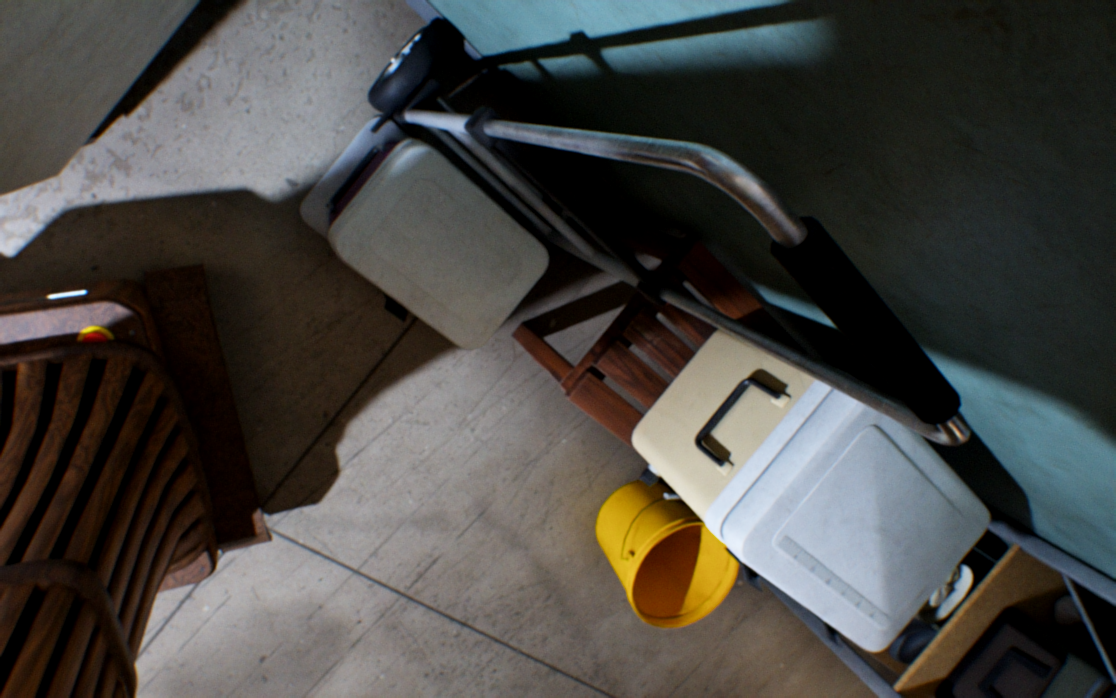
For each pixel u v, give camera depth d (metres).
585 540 1.780
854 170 0.653
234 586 1.485
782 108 0.648
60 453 0.908
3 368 1.016
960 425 0.479
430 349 1.477
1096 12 0.347
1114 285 0.527
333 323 1.388
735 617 2.067
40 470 0.880
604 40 0.801
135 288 1.144
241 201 1.263
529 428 1.621
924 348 0.934
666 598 1.711
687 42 0.667
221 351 1.207
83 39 0.682
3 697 0.571
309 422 1.433
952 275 0.697
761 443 1.036
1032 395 0.815
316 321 1.376
